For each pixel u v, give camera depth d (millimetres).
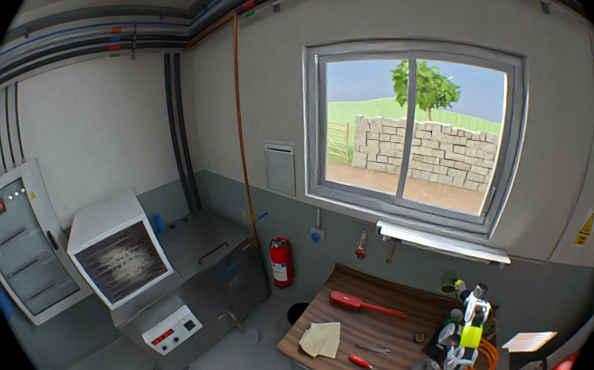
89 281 456
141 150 1150
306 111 916
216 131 1380
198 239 1265
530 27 186
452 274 637
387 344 600
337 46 724
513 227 464
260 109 1049
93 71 645
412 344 565
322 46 760
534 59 237
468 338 320
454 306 682
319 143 994
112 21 598
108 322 792
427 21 453
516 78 342
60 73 410
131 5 613
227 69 1098
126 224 679
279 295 1742
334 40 692
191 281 928
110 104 846
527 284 406
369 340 639
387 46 611
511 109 405
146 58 973
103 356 548
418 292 805
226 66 1095
